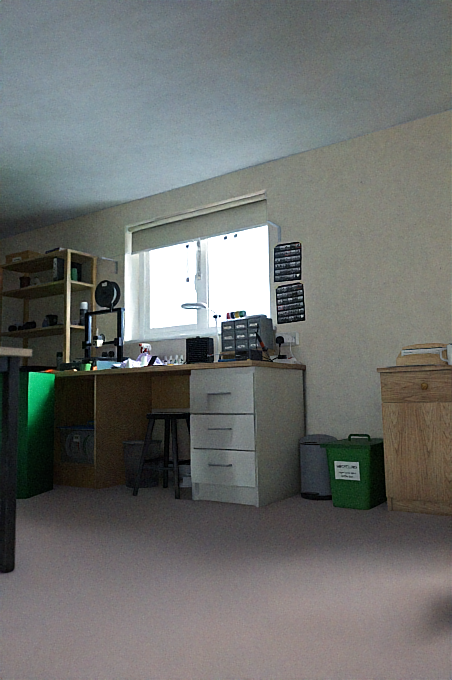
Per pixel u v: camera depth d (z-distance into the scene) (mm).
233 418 2964
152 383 4038
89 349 4172
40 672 1160
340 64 2644
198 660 1201
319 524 2455
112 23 2326
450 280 3003
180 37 2424
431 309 3046
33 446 3336
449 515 2570
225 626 1377
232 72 2692
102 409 3622
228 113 3079
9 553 1847
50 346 4812
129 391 3843
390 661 1180
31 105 2958
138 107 2998
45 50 2496
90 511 2841
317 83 2800
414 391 2665
